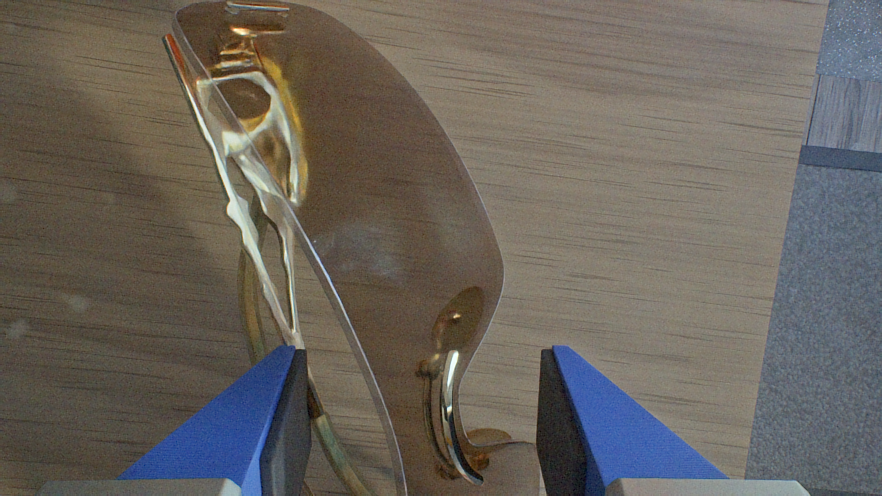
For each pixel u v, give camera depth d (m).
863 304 1.043
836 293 1.039
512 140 0.163
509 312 0.167
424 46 0.160
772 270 0.170
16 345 0.160
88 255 0.159
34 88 0.155
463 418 0.168
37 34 0.154
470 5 0.160
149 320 0.161
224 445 0.107
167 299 0.161
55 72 0.155
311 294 0.163
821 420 1.054
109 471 0.164
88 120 0.157
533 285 0.167
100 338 0.161
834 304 1.040
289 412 0.121
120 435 0.163
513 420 0.169
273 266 0.162
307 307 0.163
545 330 0.168
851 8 1.009
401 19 0.159
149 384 0.163
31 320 0.160
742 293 0.170
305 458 0.138
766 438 1.051
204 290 0.161
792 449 1.055
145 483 0.093
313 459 0.167
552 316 0.168
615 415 0.116
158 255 0.160
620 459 0.105
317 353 0.165
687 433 0.172
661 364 0.170
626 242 0.167
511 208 0.165
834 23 1.010
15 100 0.155
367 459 0.168
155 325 0.161
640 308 0.169
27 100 0.155
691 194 0.167
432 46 0.160
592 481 0.106
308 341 0.164
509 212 0.165
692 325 0.170
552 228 0.166
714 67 0.165
